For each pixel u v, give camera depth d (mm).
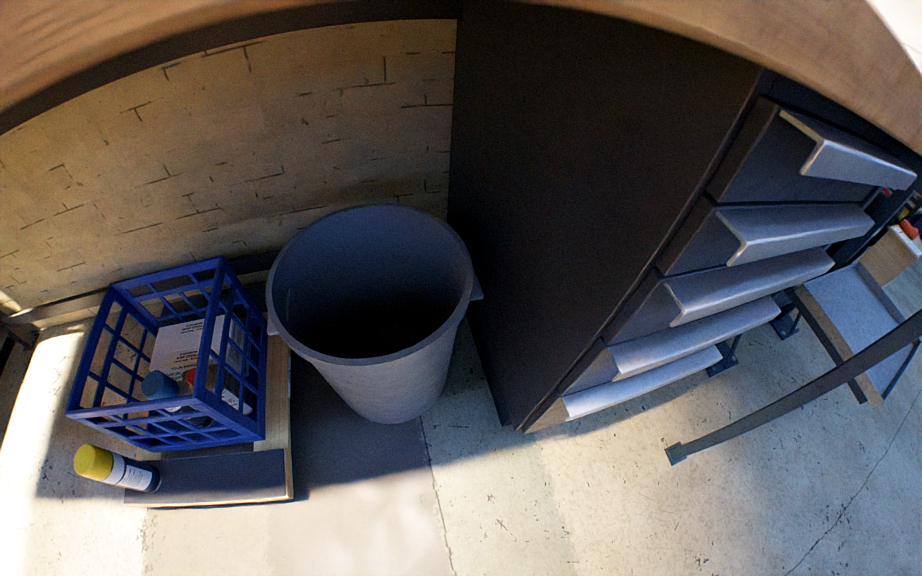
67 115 457
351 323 915
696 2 54
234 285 668
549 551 636
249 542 607
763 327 1044
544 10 298
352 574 593
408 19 524
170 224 794
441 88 725
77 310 809
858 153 117
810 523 587
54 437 653
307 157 782
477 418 838
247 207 842
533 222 454
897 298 1228
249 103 627
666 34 171
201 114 604
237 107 624
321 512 673
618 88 235
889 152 176
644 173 235
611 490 720
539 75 349
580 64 273
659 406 858
